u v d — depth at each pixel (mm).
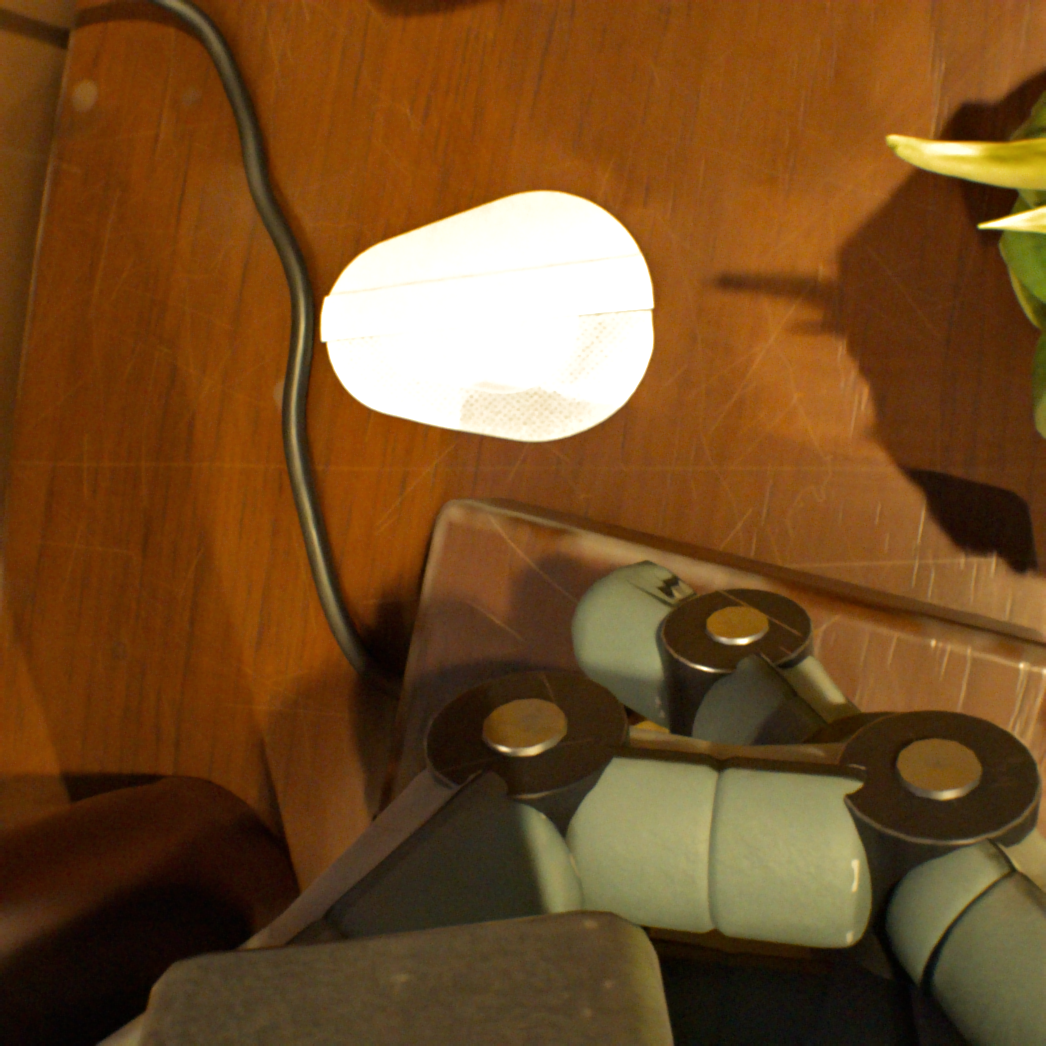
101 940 218
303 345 273
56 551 311
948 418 231
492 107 262
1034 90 221
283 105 282
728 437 247
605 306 252
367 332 272
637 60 250
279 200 283
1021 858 67
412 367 270
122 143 299
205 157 290
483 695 87
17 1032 189
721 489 248
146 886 239
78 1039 202
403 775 236
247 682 290
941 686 199
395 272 269
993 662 196
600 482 257
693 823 74
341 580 280
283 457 284
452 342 265
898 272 233
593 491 257
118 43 299
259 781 290
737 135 243
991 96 225
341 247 277
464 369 265
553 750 79
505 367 261
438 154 267
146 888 238
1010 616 228
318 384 280
